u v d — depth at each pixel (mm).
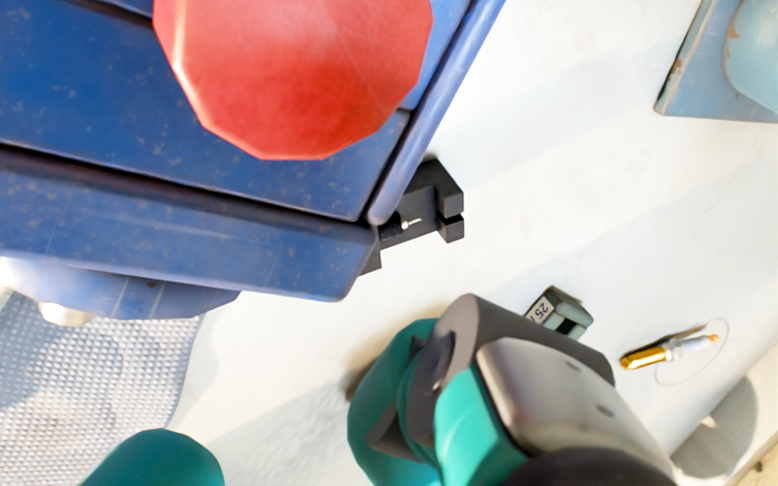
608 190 384
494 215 358
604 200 387
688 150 393
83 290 141
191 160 130
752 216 456
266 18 93
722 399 594
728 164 415
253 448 382
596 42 323
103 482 133
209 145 130
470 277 377
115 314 146
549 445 75
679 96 353
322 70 100
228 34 92
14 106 113
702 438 599
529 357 90
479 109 316
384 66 104
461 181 336
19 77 110
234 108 98
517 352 90
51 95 114
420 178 310
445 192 302
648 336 487
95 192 126
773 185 446
